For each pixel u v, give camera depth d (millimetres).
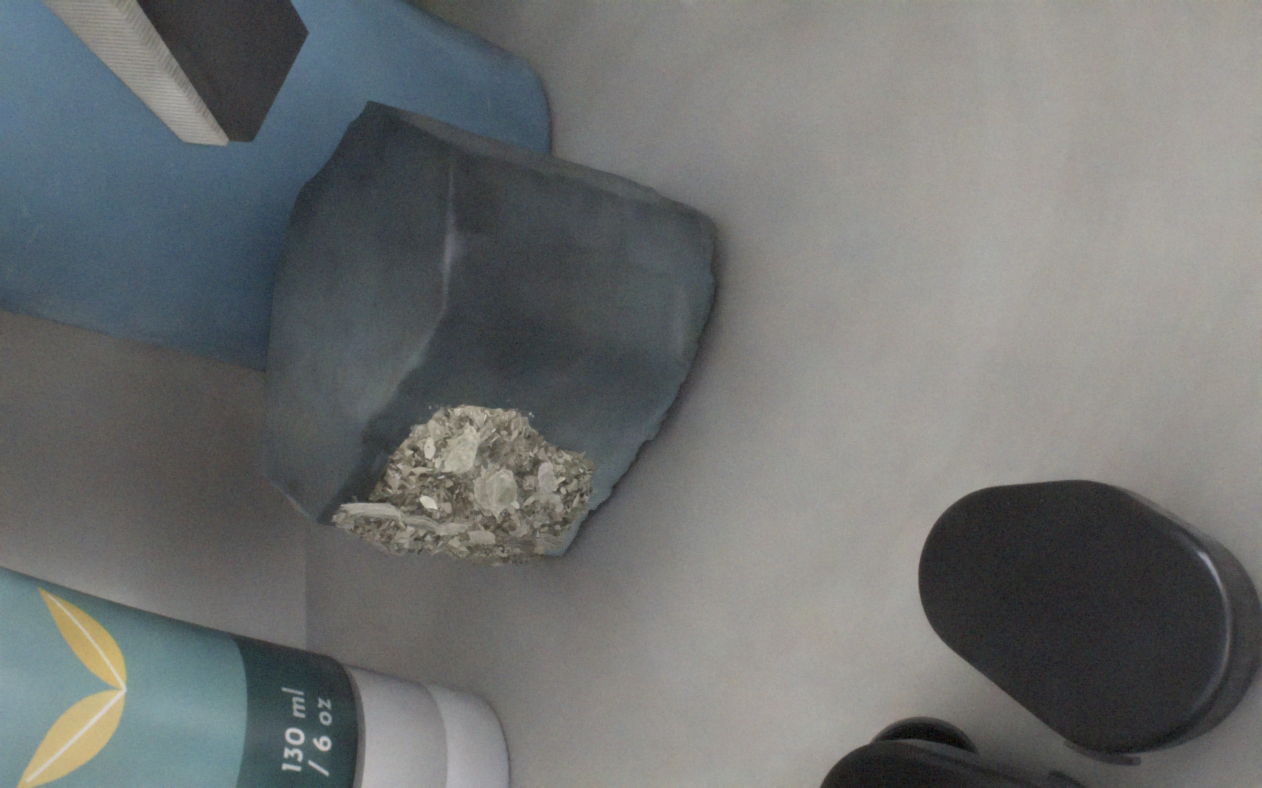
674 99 277
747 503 235
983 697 192
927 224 221
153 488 340
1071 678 161
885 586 209
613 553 257
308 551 340
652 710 239
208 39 113
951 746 176
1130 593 159
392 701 260
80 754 230
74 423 338
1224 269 181
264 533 344
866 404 221
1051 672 162
